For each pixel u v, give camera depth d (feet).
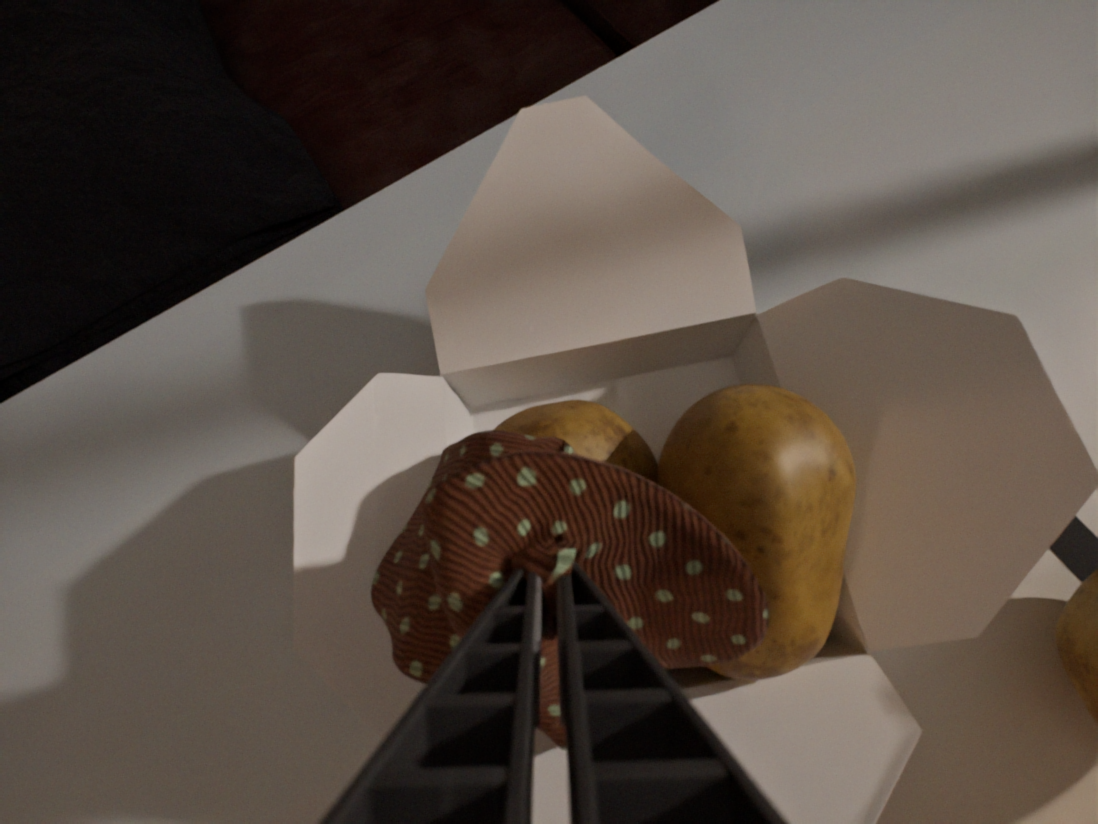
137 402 0.907
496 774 0.220
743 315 0.745
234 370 0.912
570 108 0.717
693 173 0.971
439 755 0.269
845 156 0.957
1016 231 0.879
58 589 0.810
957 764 0.647
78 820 0.704
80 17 1.899
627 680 0.323
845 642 0.641
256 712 0.730
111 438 0.888
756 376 0.773
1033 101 0.963
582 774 0.219
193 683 0.749
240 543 0.811
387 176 2.143
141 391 0.913
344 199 2.128
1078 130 0.935
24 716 0.753
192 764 0.715
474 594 0.444
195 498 0.841
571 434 0.602
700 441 0.538
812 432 0.528
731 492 0.503
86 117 1.770
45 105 1.779
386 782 0.217
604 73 1.071
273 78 2.345
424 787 0.216
